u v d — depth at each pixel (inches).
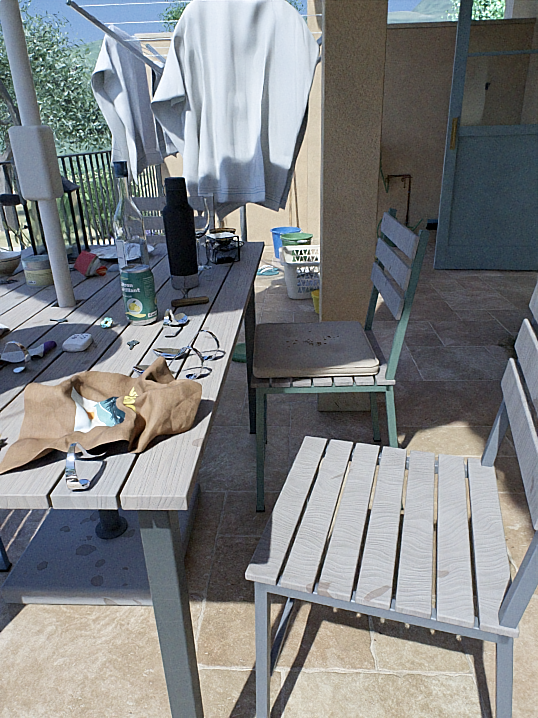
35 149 41.26
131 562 53.94
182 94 95.06
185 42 94.50
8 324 42.75
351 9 63.97
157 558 26.00
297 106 96.88
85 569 53.24
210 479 70.51
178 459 24.33
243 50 95.94
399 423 82.50
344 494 39.04
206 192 103.39
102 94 113.91
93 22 96.45
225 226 212.07
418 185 202.31
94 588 51.03
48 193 42.65
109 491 22.28
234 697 43.21
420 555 33.28
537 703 42.09
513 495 65.70
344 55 66.01
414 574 31.88
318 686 43.87
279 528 35.90
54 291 51.55
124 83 113.21
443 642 47.28
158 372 28.75
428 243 208.77
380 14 64.05
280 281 162.33
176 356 34.72
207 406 28.97
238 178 103.23
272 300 144.33
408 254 51.72
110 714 42.22
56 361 35.40
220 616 50.48
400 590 30.81
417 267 51.47
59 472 23.65
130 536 57.44
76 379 28.58
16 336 40.10
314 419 84.34
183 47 95.59
